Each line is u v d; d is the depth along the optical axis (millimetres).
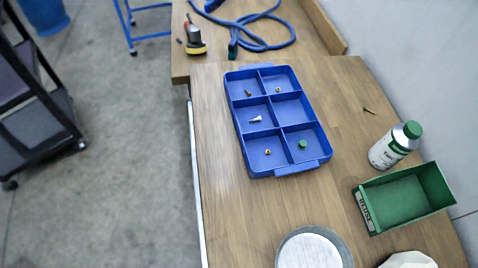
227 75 618
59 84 1685
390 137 459
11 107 1049
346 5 798
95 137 1704
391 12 598
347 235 449
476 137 412
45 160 1574
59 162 1576
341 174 519
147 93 1951
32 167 1536
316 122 552
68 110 1588
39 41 2301
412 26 538
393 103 656
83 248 1295
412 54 557
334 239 417
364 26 726
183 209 1474
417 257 364
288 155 513
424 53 519
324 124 588
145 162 1625
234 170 510
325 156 496
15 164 1337
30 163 1373
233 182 496
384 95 658
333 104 625
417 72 551
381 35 658
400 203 483
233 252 424
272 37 964
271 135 553
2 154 1365
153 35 2057
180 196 1516
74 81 1992
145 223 1411
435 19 466
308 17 1061
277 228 451
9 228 1292
